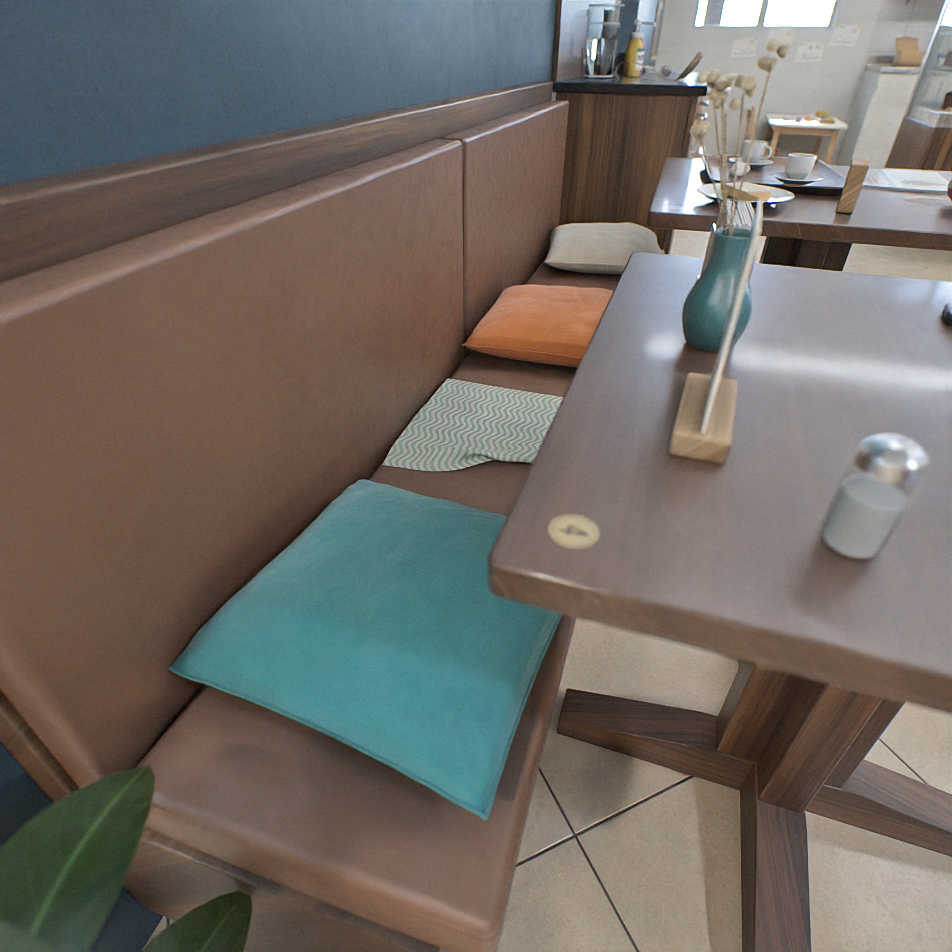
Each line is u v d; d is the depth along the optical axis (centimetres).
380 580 63.5
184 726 61.2
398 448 103.2
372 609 60.4
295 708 56.7
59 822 42.6
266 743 59.8
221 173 62.9
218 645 60.0
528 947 83.6
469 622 59.8
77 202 48.6
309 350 74.6
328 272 75.6
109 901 37.6
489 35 143.5
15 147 48.1
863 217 118.9
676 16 553.2
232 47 67.8
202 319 56.4
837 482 46.4
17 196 44.3
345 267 79.2
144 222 55.0
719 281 61.5
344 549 68.1
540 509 43.4
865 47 525.7
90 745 53.0
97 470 48.4
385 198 86.1
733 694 93.9
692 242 384.8
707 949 83.6
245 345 62.9
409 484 95.0
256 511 70.3
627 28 396.5
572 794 100.7
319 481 83.3
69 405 45.1
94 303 45.2
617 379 60.4
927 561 39.3
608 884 89.9
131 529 53.0
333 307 78.1
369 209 82.3
